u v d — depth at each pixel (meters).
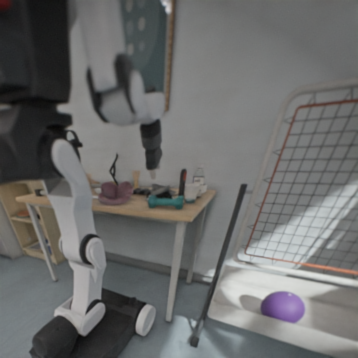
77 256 0.816
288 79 0.853
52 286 1.722
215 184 1.211
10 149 0.479
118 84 0.450
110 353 0.972
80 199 0.697
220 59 0.919
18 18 0.387
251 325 0.863
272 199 1.111
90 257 0.815
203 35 0.905
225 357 1.074
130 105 0.489
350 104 0.809
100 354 0.936
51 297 1.593
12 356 1.148
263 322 0.825
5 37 0.379
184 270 1.668
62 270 1.944
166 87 1.058
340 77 0.786
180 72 1.012
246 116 0.980
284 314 0.810
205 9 0.861
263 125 0.968
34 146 0.515
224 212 1.273
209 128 1.077
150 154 0.805
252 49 0.857
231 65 0.912
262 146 1.011
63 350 0.864
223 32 0.871
